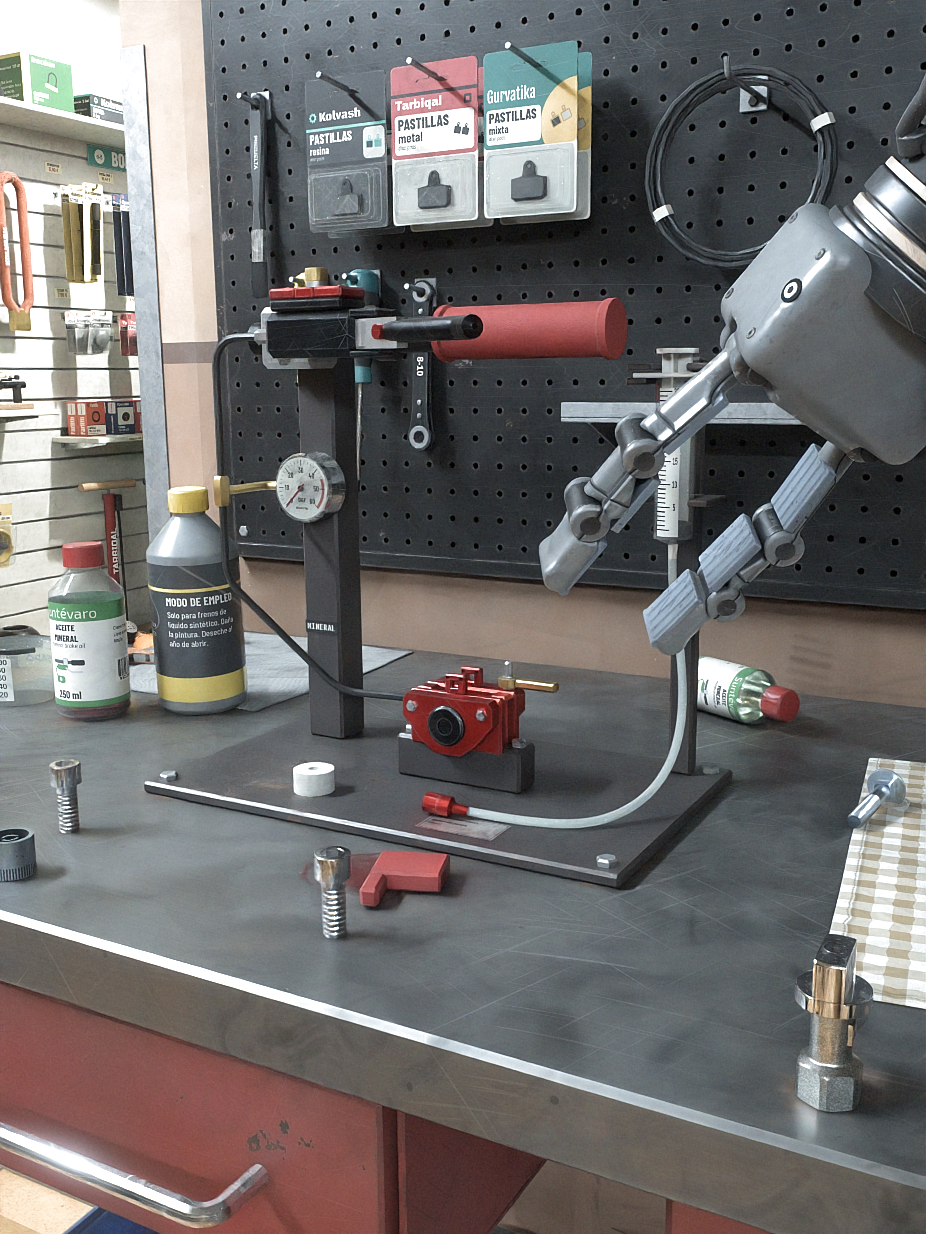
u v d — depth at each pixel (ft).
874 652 3.303
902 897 2.050
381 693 2.738
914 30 2.931
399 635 4.045
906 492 3.128
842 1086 1.457
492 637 3.874
